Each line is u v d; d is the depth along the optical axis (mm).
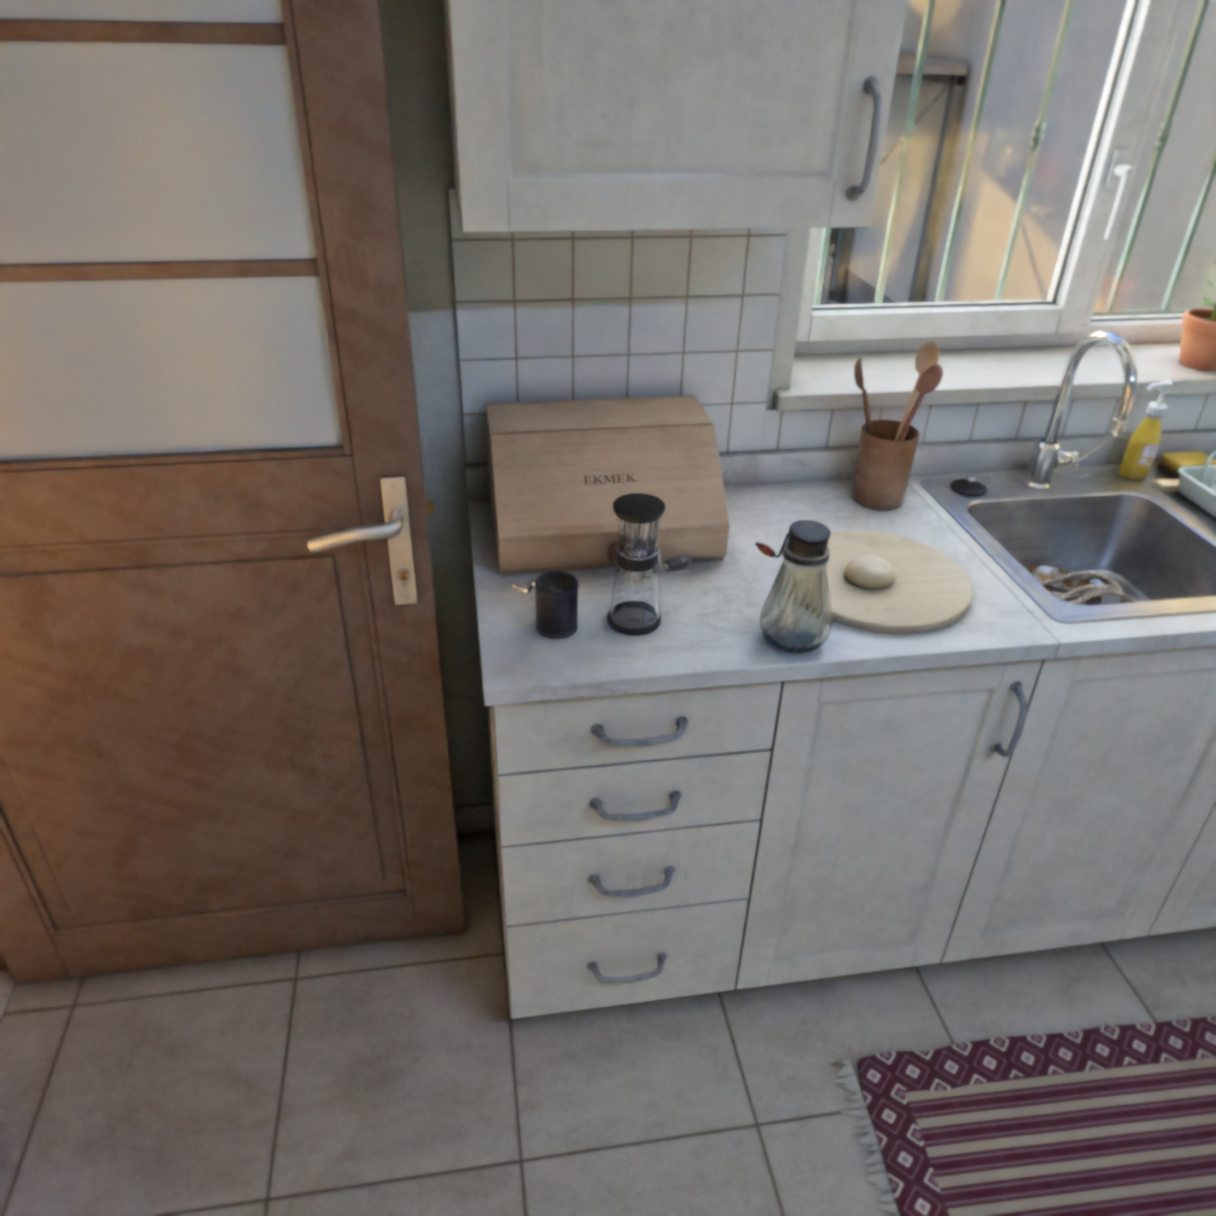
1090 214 1869
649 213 1254
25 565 1434
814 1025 1879
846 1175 1644
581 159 1210
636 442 1590
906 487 1775
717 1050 1831
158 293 1265
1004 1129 1705
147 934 1891
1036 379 1861
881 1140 1684
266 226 1242
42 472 1354
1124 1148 1682
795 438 1838
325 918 1946
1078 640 1435
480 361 1660
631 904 1638
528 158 1200
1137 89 1753
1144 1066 1810
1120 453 1959
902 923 1792
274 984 1932
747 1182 1631
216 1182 1614
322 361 1348
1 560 1423
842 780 1552
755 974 1806
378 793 1792
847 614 1453
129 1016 1866
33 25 1084
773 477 1862
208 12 1108
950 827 1665
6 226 1195
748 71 1181
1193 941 2064
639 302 1647
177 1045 1818
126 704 1591
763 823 1578
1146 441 1859
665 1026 1871
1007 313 1956
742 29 1155
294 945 1975
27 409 1321
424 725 1712
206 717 1630
